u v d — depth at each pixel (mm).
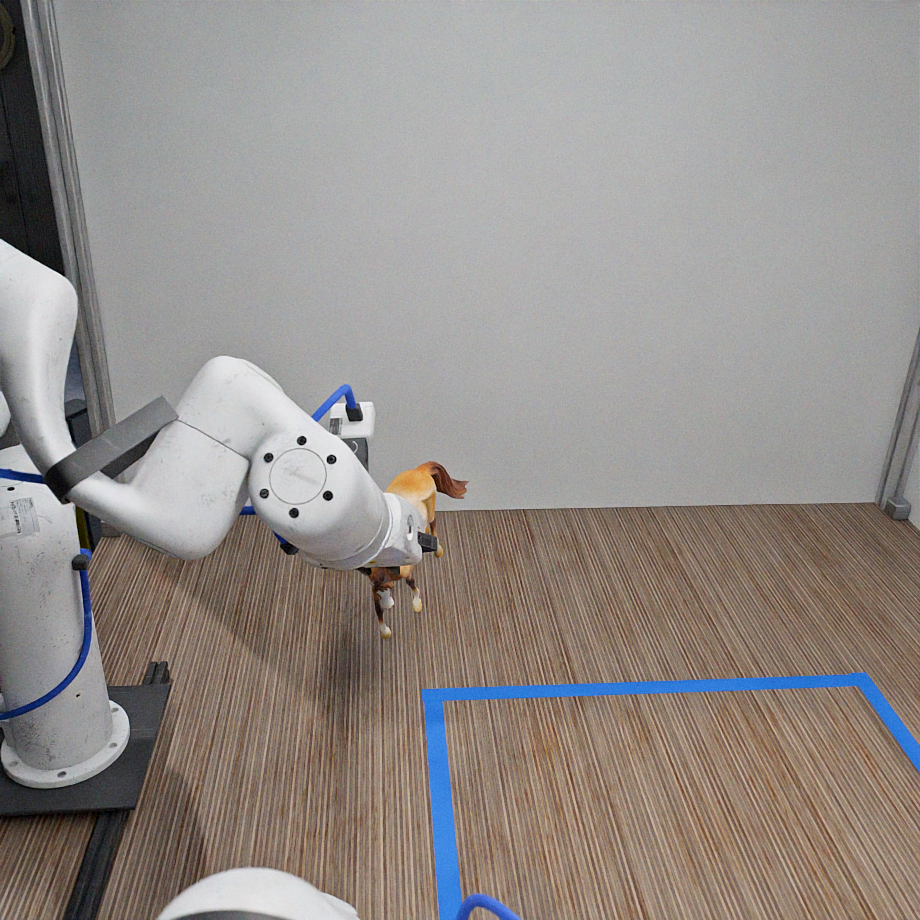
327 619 1202
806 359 1405
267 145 1198
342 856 868
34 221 2957
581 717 1048
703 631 1200
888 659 1157
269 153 1203
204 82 1158
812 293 1357
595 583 1294
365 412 762
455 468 1436
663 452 1455
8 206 2929
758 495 1507
